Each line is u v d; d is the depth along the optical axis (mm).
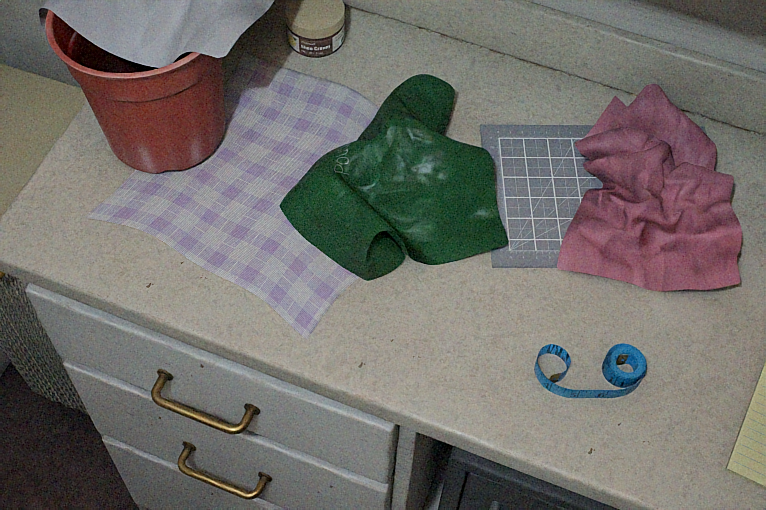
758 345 955
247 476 1241
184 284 971
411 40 1151
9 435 1793
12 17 1477
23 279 998
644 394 924
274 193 1030
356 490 1131
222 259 986
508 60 1139
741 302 980
